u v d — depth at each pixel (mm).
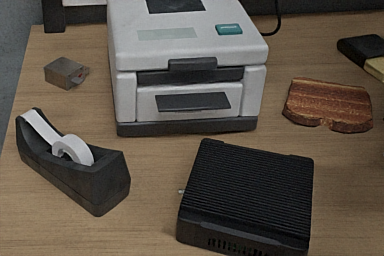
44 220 597
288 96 758
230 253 540
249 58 643
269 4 1018
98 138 718
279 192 560
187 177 645
